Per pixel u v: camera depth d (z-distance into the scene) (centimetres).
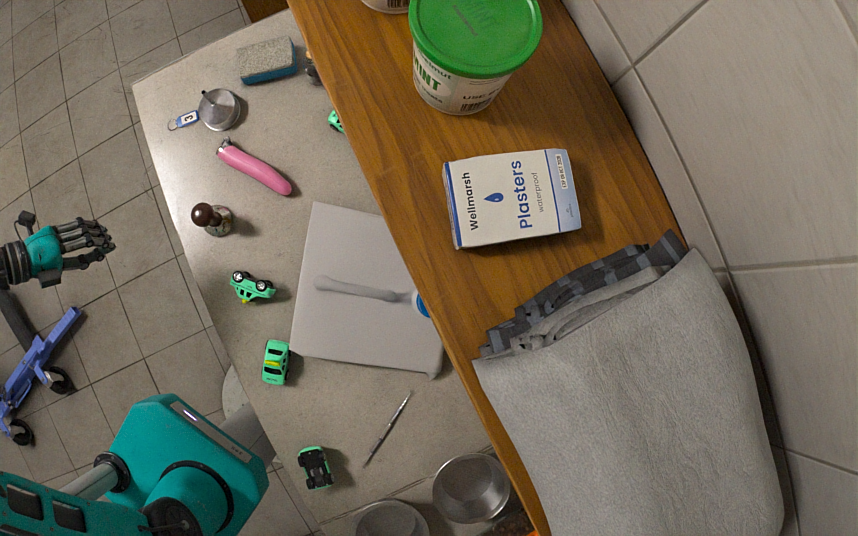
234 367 77.7
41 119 159.2
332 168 83.1
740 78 26.7
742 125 28.5
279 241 80.8
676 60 31.8
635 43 35.3
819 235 25.3
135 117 165.2
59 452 147.1
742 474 26.7
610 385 26.2
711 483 26.4
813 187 24.4
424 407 81.0
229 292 78.9
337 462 78.2
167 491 65.2
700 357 27.4
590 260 39.0
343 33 38.4
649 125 38.8
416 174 38.0
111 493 71.1
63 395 150.4
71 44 163.6
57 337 145.1
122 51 166.6
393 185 37.7
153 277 160.8
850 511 27.0
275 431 77.4
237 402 156.1
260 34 83.9
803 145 24.0
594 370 26.1
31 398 147.7
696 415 26.9
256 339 78.7
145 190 163.3
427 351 78.8
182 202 79.2
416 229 37.6
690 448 26.5
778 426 35.7
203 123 81.0
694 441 26.6
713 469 26.5
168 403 77.0
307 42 38.0
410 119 38.4
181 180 79.6
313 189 82.4
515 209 36.1
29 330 144.0
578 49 40.9
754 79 25.6
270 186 78.8
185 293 161.9
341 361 80.1
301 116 83.4
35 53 160.8
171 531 54.4
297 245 81.1
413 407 80.8
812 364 29.4
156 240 162.2
